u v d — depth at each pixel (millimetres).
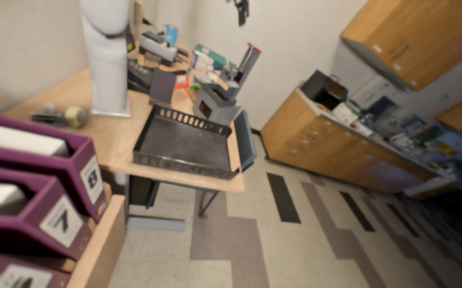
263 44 1499
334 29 1438
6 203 157
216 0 1250
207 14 1312
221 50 1519
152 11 1165
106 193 381
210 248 1024
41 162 194
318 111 1440
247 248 1136
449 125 2219
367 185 2673
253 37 1452
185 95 815
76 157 203
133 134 495
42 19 404
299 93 1747
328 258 1410
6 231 163
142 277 790
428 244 2532
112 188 560
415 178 2567
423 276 1877
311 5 1303
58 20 448
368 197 2722
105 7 305
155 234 939
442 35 1241
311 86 1655
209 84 692
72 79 536
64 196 201
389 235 2169
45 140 205
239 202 1385
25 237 183
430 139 2520
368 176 2429
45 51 437
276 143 1901
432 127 2496
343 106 1589
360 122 1729
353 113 1477
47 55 446
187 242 987
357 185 2818
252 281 1004
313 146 1805
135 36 997
